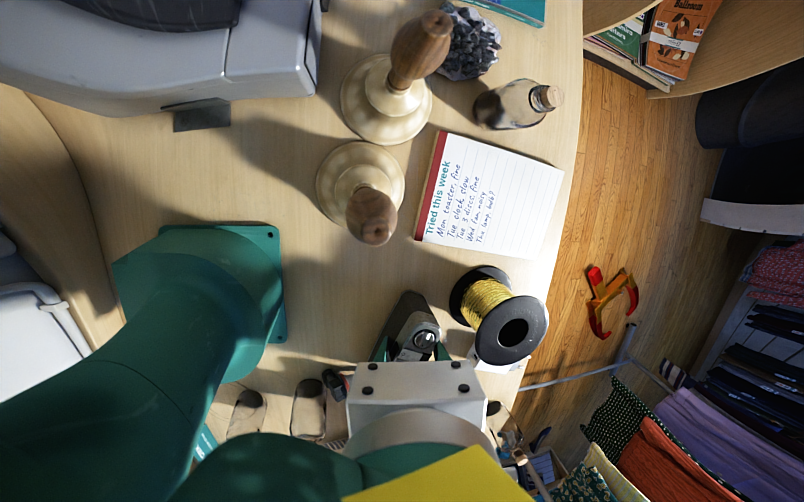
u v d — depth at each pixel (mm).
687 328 2084
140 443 80
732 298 2117
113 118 180
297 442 71
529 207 288
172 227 227
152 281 175
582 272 1462
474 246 291
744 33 804
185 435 104
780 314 1633
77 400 77
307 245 268
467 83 243
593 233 1388
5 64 109
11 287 158
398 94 179
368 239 114
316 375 322
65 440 75
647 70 933
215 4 107
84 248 193
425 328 246
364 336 315
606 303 1494
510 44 235
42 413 75
